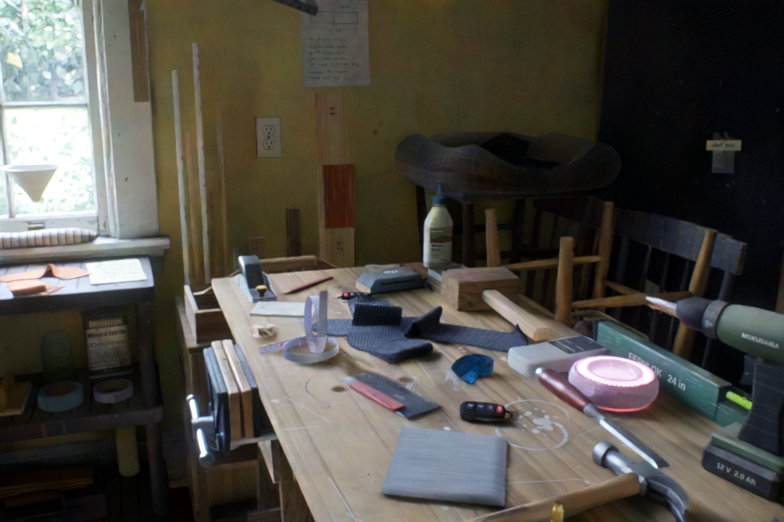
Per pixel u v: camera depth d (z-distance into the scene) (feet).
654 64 6.750
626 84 7.156
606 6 7.372
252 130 6.675
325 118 6.689
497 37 7.293
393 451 2.782
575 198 7.118
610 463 2.616
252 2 6.395
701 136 6.269
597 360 3.380
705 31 6.112
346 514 2.375
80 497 6.306
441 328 4.099
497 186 5.908
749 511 2.396
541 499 2.471
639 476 2.471
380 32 6.864
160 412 5.819
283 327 4.118
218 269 6.587
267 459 4.440
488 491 2.462
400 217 7.410
